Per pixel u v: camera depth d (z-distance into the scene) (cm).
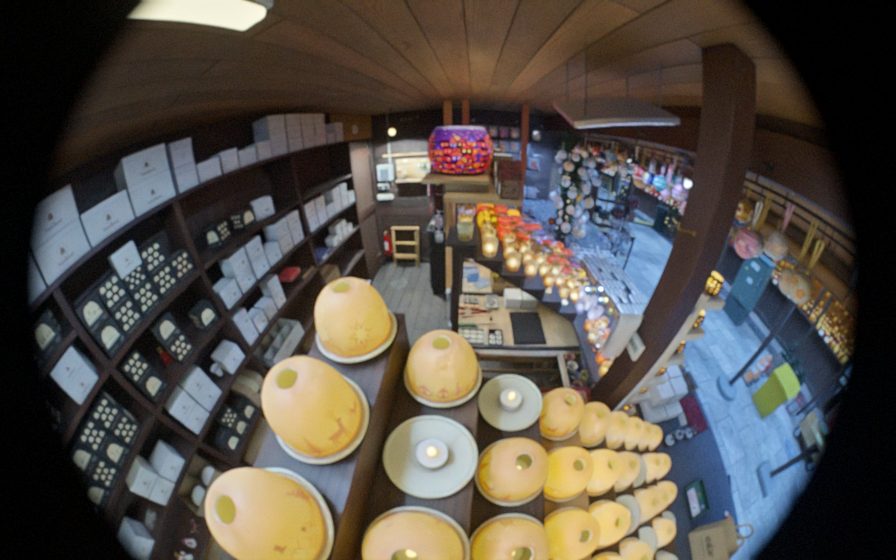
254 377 102.2
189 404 54.6
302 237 147.6
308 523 10.0
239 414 86.6
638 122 41.1
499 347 149.5
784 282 17.9
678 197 58.9
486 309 184.0
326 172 197.7
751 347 169.6
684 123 49.3
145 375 35.9
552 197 220.2
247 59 30.0
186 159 49.2
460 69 83.3
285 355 130.3
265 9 13.3
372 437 23.0
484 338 160.2
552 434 38.4
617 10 15.9
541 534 15.9
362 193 289.0
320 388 17.5
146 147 34.3
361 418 21.4
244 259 96.4
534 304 178.5
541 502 23.8
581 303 134.1
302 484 14.4
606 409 42.0
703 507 30.2
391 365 30.9
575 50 42.3
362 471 19.3
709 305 46.3
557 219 219.1
